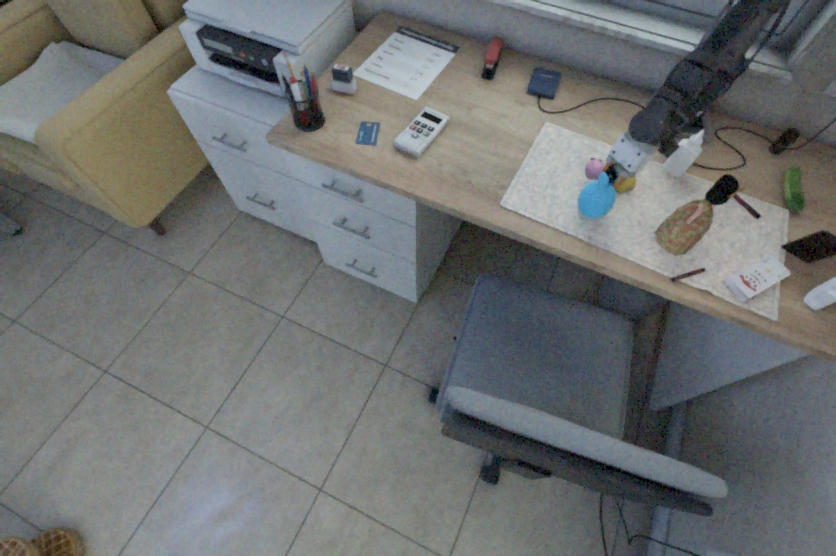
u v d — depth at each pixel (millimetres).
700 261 938
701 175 1070
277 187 1519
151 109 1486
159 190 1652
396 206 1142
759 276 903
